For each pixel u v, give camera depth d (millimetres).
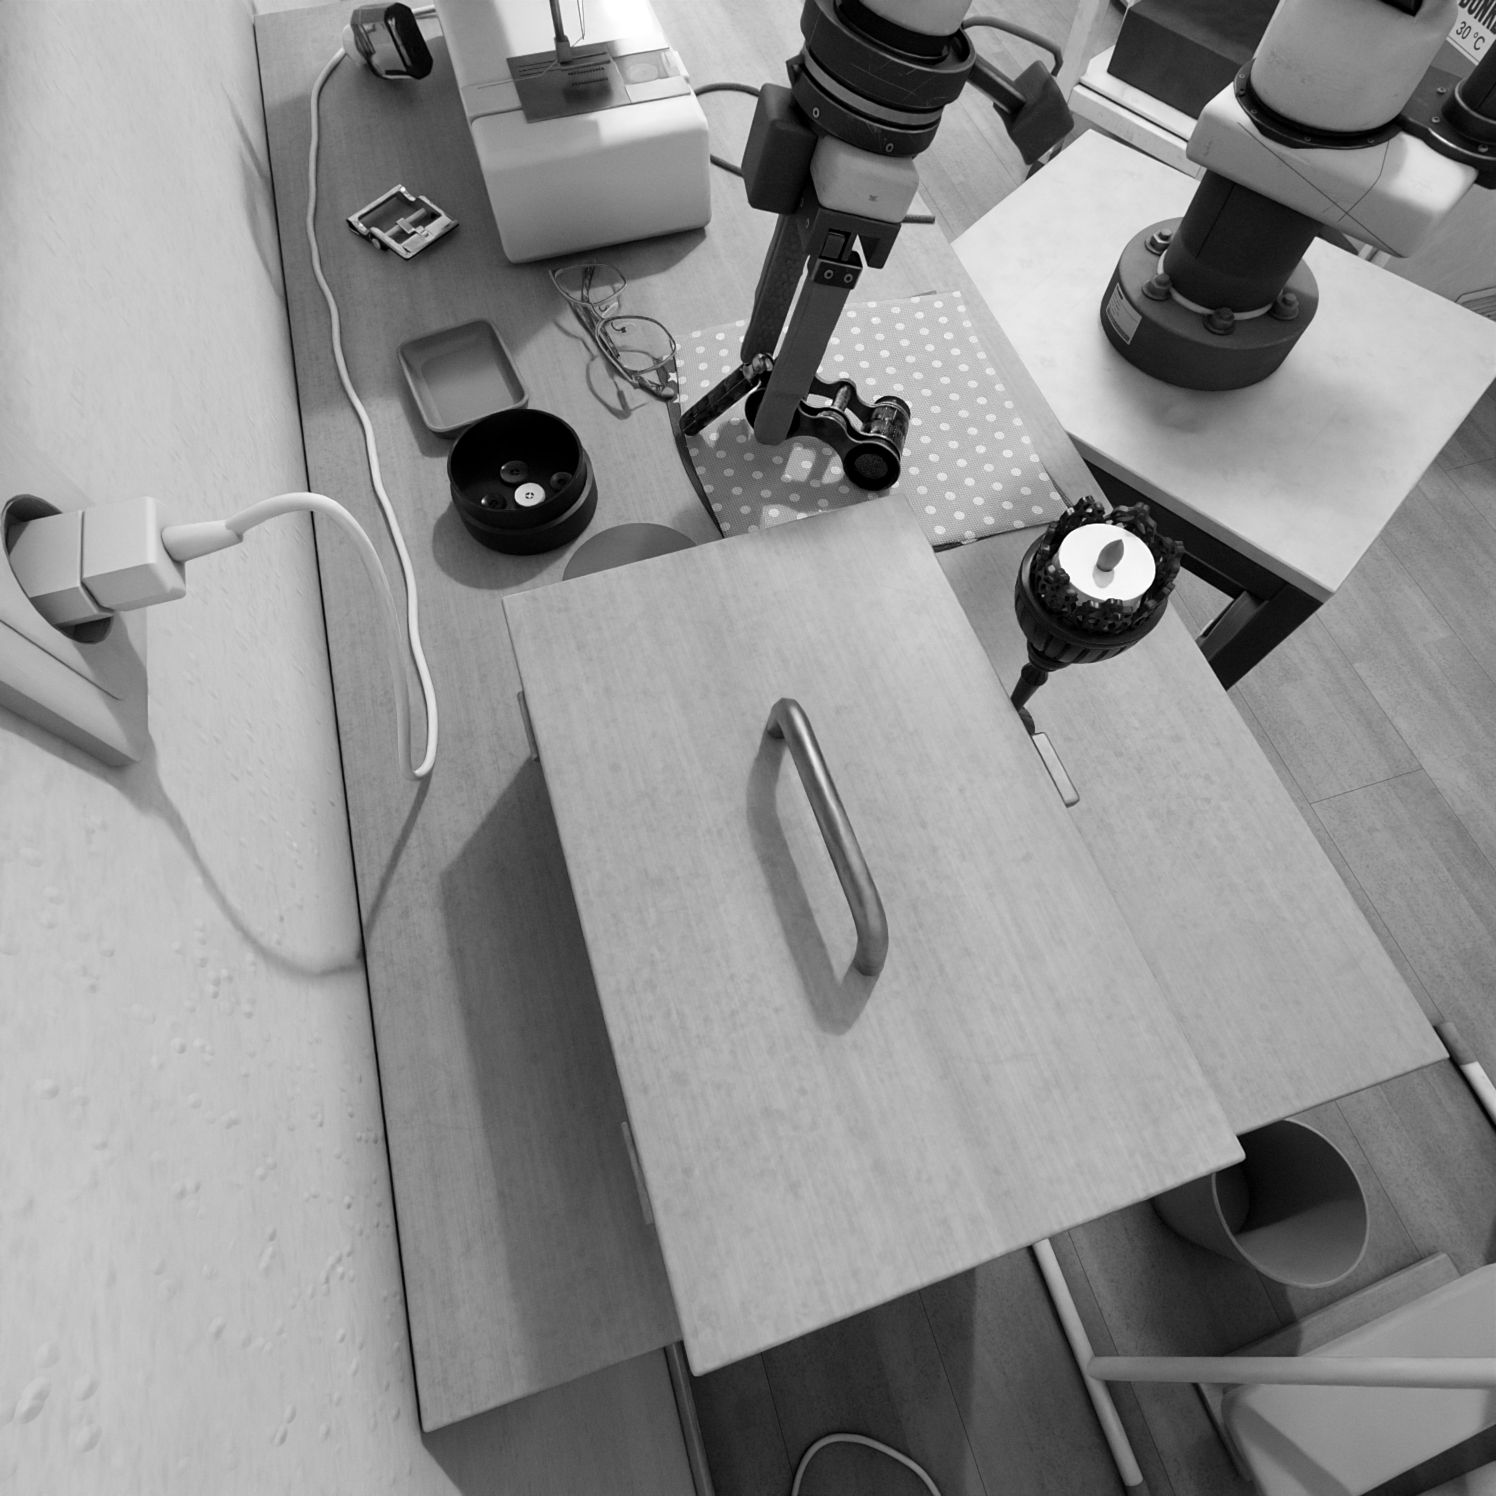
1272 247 649
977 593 462
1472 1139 1029
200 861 273
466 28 558
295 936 324
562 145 508
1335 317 770
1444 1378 678
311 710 405
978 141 1854
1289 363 746
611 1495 542
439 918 388
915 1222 243
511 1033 367
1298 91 565
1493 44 545
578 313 549
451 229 579
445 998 373
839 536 345
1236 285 679
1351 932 385
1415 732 1257
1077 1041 264
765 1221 244
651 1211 246
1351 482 690
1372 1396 834
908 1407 919
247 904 295
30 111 299
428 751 413
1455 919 1141
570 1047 364
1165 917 388
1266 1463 812
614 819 294
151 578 219
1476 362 747
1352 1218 844
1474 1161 1019
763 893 284
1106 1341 944
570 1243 334
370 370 532
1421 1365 693
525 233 545
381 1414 289
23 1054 183
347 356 537
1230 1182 1006
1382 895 1155
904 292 561
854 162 331
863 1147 252
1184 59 1477
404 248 566
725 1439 908
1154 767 419
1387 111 563
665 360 510
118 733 233
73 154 322
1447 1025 1063
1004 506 484
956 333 543
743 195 603
